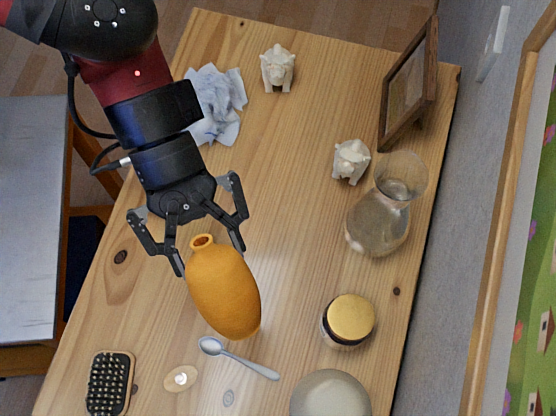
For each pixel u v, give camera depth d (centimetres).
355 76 109.2
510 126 59.9
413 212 100.5
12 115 113.3
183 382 90.8
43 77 209.9
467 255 73.7
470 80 105.5
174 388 90.7
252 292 71.1
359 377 91.7
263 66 102.1
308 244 98.6
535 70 60.2
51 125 112.6
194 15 113.5
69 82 59.6
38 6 47.9
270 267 97.3
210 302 69.0
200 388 91.0
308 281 96.6
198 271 68.1
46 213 106.9
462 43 128.1
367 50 111.1
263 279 96.6
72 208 171.9
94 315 94.6
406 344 98.7
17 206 107.3
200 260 68.4
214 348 92.9
